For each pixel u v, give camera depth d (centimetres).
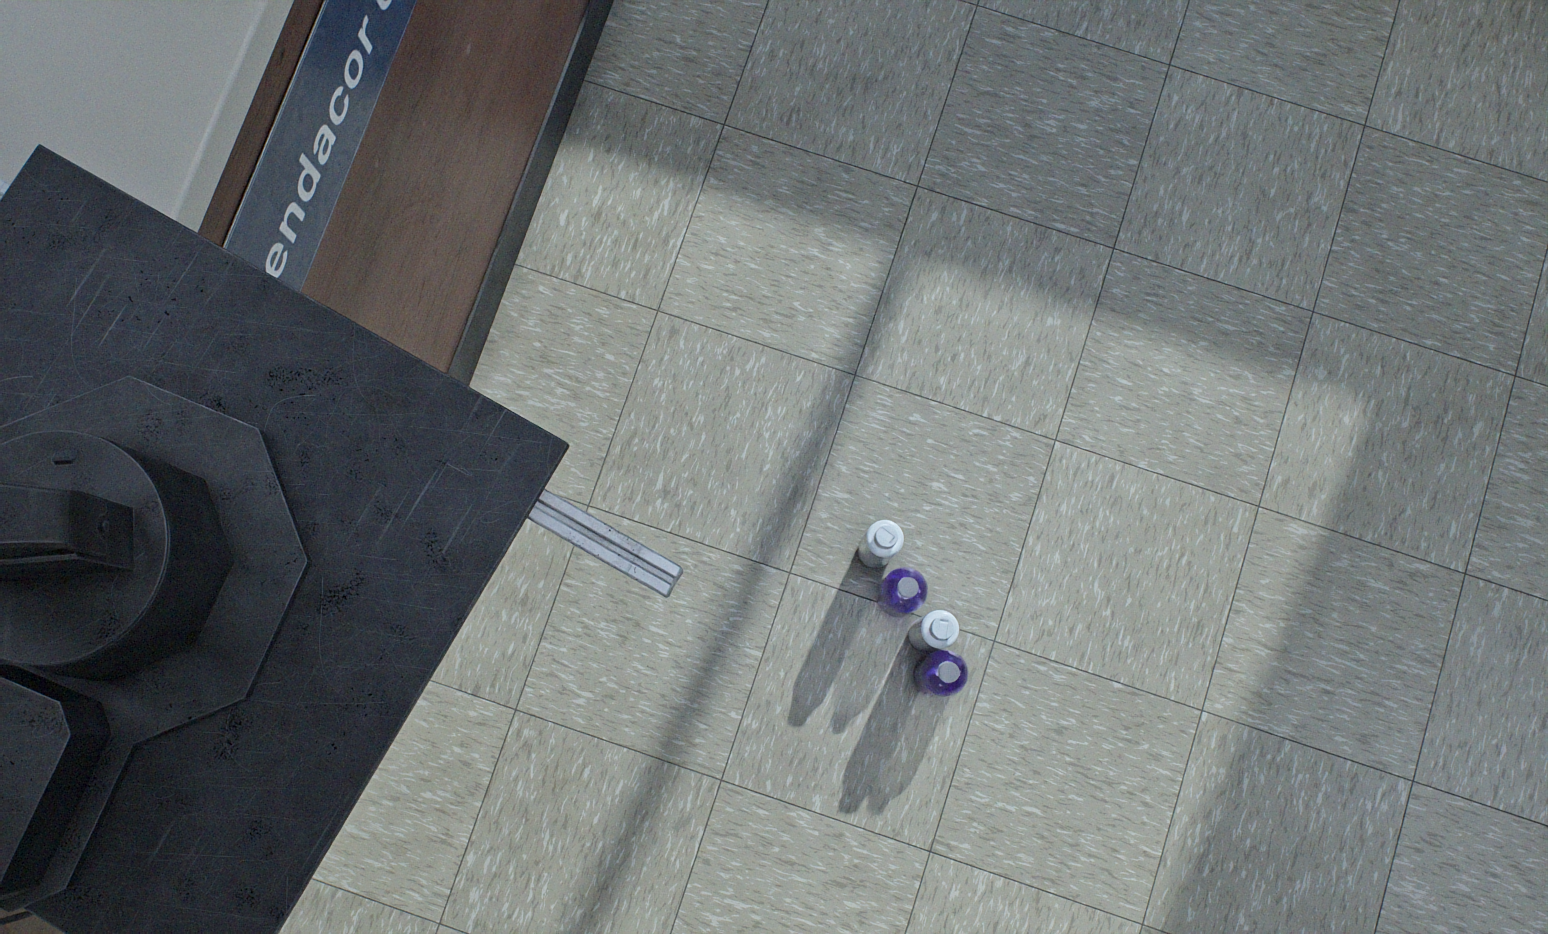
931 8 198.4
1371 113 195.9
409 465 76.8
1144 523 186.5
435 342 170.4
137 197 82.1
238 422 76.3
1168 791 180.9
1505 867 179.4
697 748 181.8
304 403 77.4
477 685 183.1
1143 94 196.3
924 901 178.7
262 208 113.0
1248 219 193.4
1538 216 193.4
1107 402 189.2
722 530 186.4
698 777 181.2
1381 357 190.2
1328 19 198.1
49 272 78.6
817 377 189.7
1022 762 181.5
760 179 194.3
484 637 184.1
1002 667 183.5
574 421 188.7
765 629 184.2
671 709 182.6
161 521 68.1
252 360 77.8
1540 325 190.9
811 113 195.8
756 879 179.1
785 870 179.3
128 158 82.5
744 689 183.0
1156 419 188.8
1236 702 182.7
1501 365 190.0
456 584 75.8
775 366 190.0
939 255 192.5
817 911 178.5
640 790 180.9
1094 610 184.7
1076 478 187.5
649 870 179.3
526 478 76.7
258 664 74.2
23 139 82.7
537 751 181.7
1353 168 194.6
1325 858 179.5
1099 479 187.5
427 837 179.9
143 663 73.4
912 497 187.1
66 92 83.2
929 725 182.2
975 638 184.1
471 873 179.2
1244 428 188.6
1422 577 185.4
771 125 195.6
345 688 74.9
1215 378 189.7
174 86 83.2
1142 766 181.4
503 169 174.8
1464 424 188.7
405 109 136.8
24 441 68.7
